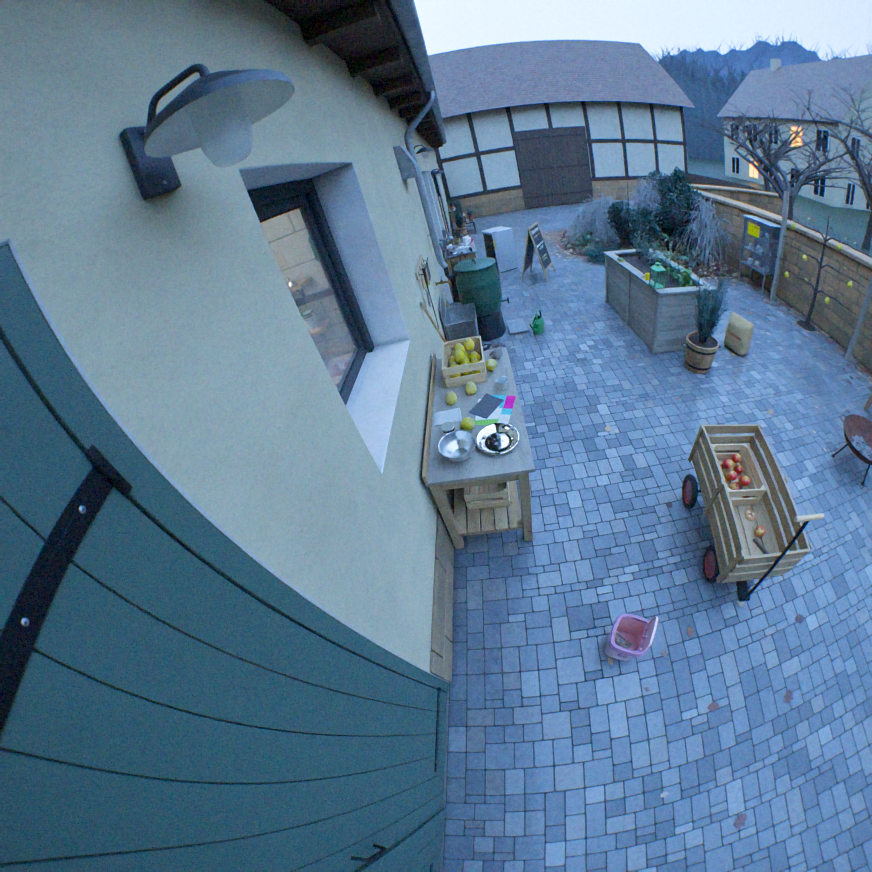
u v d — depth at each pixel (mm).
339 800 528
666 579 1796
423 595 1554
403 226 2459
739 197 5875
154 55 261
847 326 2458
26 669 130
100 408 316
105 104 219
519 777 1195
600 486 2468
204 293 521
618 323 4136
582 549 2139
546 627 1822
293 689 565
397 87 2025
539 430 3069
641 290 3436
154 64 272
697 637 1461
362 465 1143
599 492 2429
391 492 1379
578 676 1549
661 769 984
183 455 451
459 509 2386
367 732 774
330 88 1150
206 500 484
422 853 749
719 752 907
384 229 1870
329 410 971
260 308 693
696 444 1953
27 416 210
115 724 201
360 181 1508
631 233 5711
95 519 288
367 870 433
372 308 1987
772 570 1243
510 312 5029
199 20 319
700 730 1056
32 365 214
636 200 5895
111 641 255
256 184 926
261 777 375
